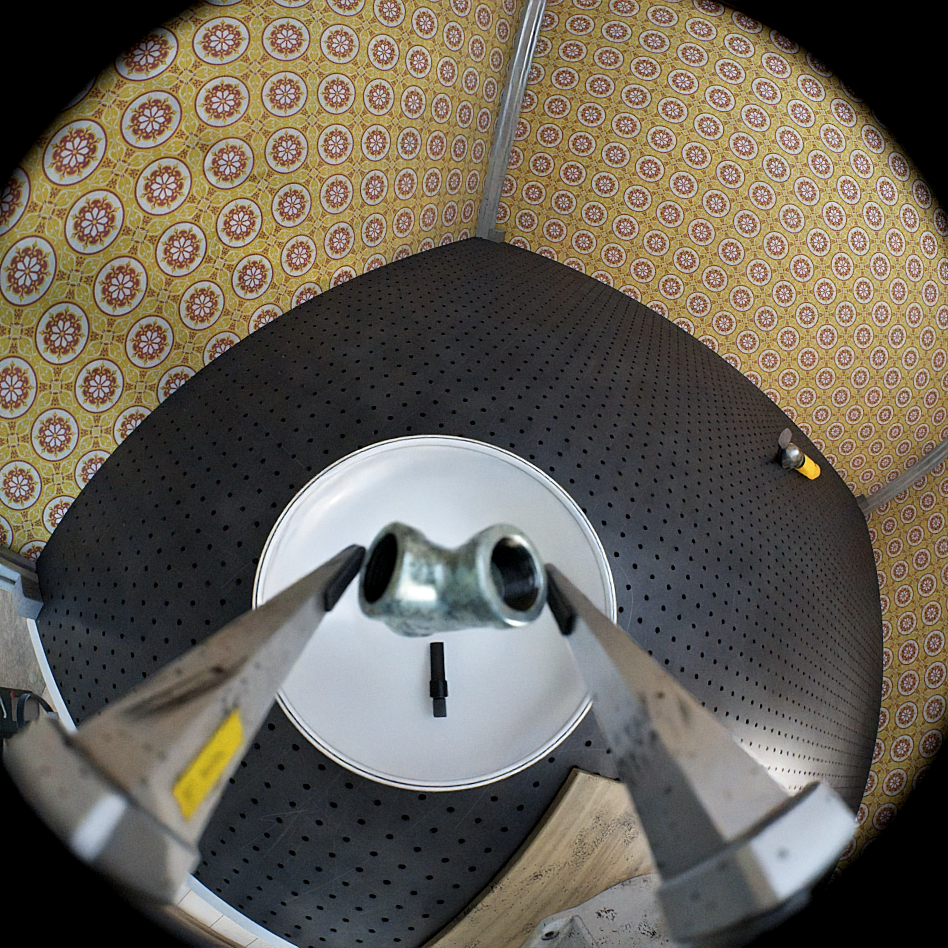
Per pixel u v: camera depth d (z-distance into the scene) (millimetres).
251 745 140
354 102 203
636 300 666
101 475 212
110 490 208
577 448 336
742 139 194
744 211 324
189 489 236
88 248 86
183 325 259
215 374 319
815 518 373
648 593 257
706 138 246
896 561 273
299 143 209
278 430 289
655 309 653
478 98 327
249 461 265
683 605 253
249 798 112
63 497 165
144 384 244
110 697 106
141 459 238
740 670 215
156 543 200
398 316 425
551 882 94
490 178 564
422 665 192
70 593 134
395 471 238
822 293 309
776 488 386
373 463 226
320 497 207
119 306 161
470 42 180
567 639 69
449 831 130
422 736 153
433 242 607
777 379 538
